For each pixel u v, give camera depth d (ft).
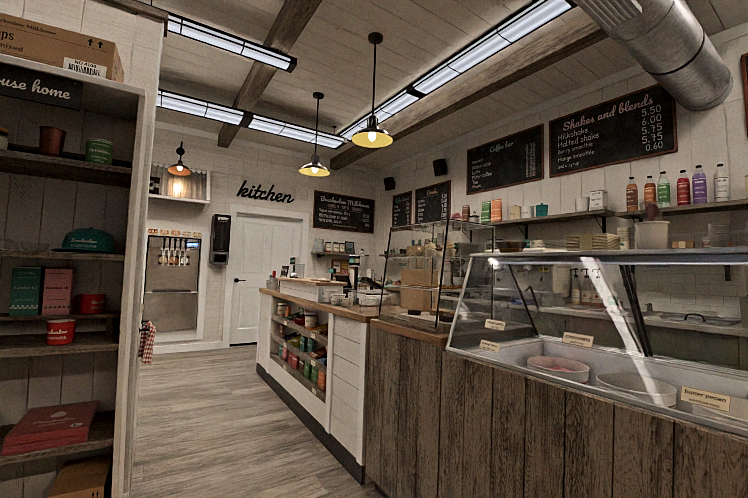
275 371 10.255
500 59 9.254
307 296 8.565
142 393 9.549
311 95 11.629
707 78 6.795
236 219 15.952
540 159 11.466
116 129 4.961
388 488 5.152
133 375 5.048
